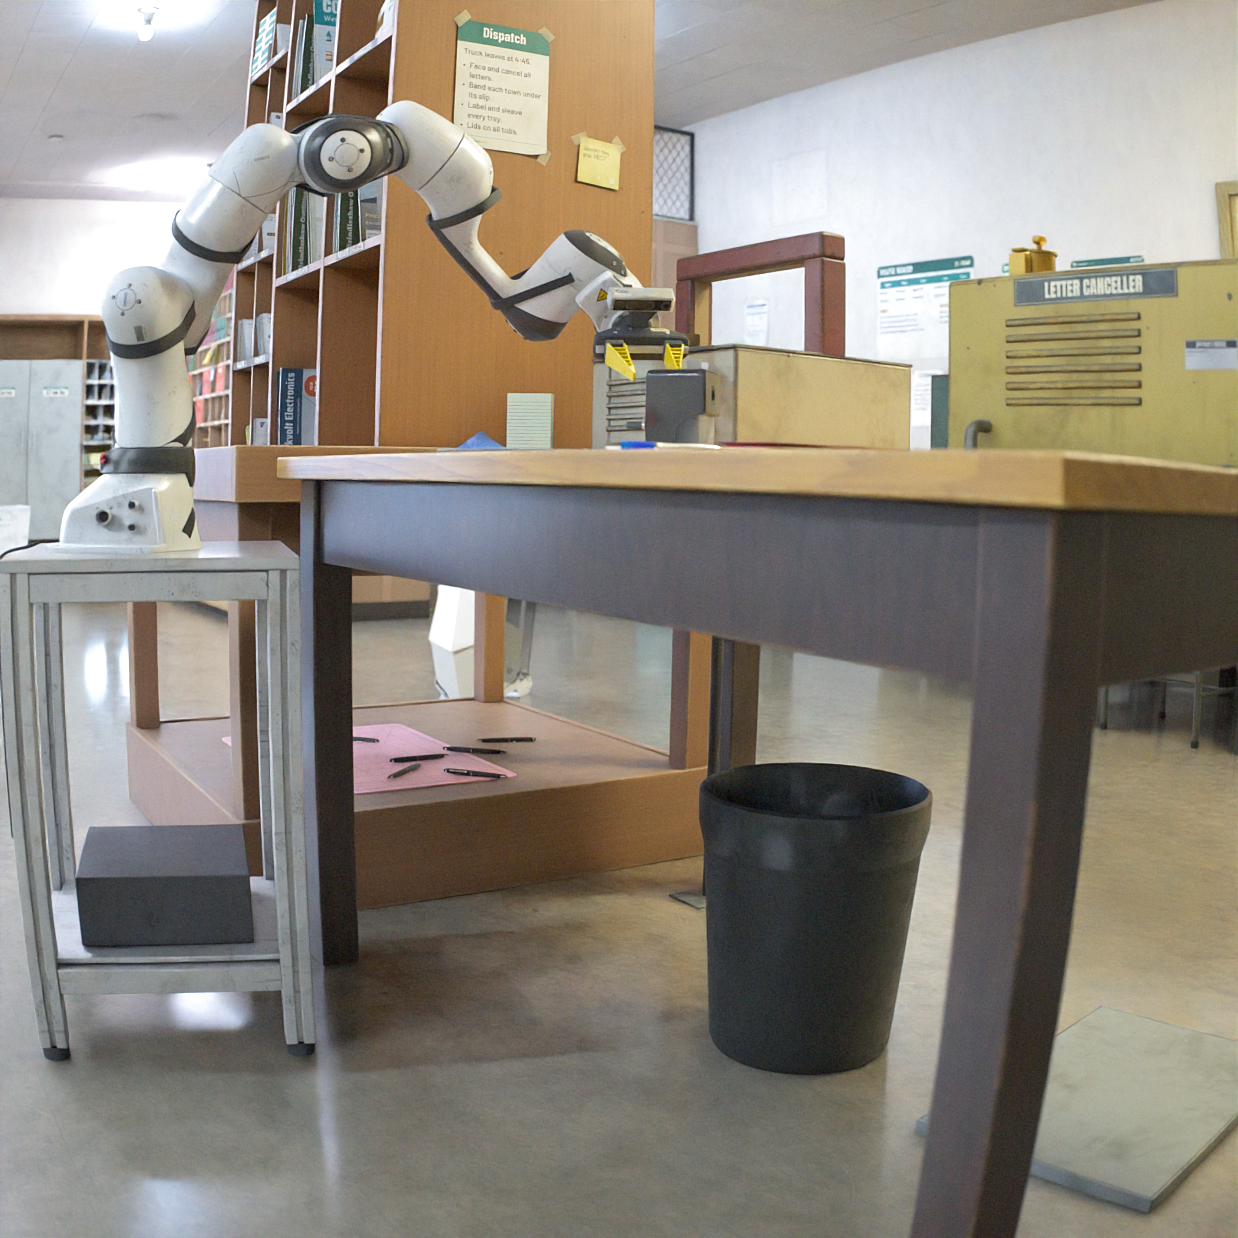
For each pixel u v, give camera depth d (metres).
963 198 5.863
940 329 6.069
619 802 2.550
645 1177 1.362
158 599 1.533
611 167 2.327
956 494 0.817
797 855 1.573
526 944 2.130
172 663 5.128
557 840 2.481
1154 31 4.752
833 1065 1.628
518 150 2.220
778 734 3.976
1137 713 4.345
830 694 4.734
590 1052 1.707
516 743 2.894
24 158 7.801
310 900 2.013
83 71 6.072
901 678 5.141
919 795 1.728
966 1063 0.854
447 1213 1.268
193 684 4.636
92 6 5.098
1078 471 0.750
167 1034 1.674
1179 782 3.274
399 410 2.158
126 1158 1.312
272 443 2.653
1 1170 1.230
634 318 1.764
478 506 1.472
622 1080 1.620
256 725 2.144
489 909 2.305
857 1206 1.282
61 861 1.858
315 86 2.416
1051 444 1.405
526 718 3.195
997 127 5.624
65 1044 1.542
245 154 1.599
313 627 1.929
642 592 1.200
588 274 1.815
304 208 2.553
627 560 1.219
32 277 9.196
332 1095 1.537
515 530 1.400
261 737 1.931
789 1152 1.417
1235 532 0.941
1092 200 5.201
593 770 2.643
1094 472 0.759
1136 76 4.883
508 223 2.229
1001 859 0.830
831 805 1.859
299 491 2.052
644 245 2.387
